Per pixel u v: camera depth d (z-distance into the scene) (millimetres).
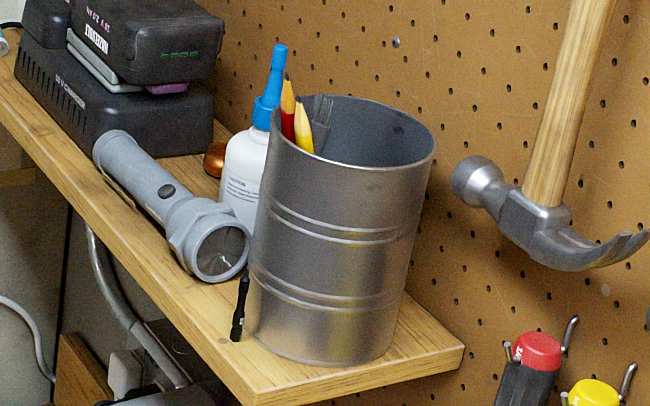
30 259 1519
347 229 847
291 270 868
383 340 909
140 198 1005
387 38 975
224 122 1175
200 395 1182
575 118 781
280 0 1082
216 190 1074
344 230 847
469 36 903
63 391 1543
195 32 1049
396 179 840
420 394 995
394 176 839
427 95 946
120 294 1431
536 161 799
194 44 1053
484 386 934
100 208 1021
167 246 990
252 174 984
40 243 1516
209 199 969
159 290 950
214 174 1085
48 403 1628
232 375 881
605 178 818
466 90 912
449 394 967
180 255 950
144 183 1003
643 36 780
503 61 879
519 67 867
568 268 782
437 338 944
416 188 858
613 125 807
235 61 1148
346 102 917
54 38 1132
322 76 1047
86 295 1520
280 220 862
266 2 1098
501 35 877
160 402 1163
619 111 802
